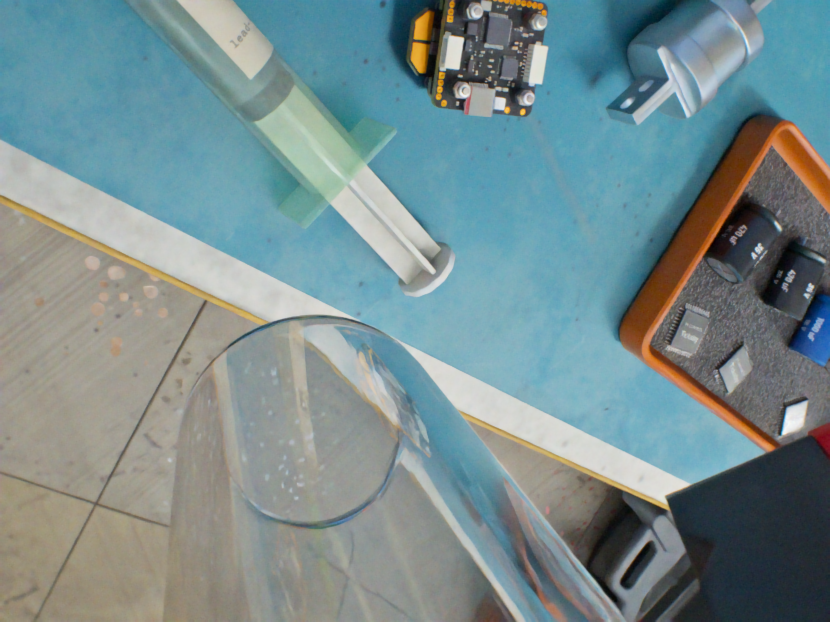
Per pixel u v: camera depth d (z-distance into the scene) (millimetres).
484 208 264
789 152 309
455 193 258
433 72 233
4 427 1005
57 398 1024
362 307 256
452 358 277
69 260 980
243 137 224
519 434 303
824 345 334
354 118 236
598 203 283
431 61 232
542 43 239
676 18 253
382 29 231
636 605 1401
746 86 297
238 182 227
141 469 1103
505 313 281
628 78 273
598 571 1479
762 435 357
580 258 287
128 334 1040
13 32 191
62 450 1047
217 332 1091
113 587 1138
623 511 1536
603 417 316
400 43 235
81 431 1051
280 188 233
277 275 241
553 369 298
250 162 227
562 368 299
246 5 213
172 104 213
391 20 232
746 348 334
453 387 283
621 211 289
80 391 1035
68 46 198
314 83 228
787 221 322
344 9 225
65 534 1083
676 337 311
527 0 233
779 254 326
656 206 295
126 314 1031
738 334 330
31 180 205
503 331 283
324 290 249
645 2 267
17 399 1002
